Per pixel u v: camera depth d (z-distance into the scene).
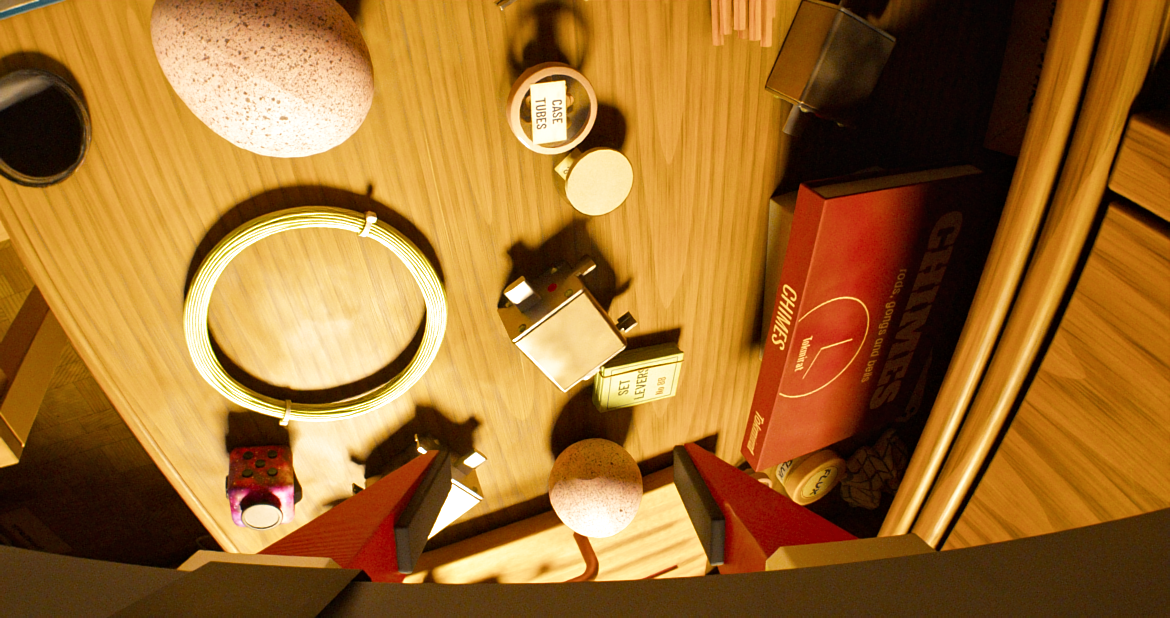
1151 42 0.117
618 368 0.358
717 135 0.310
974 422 0.205
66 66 0.183
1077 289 0.155
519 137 0.246
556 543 0.422
